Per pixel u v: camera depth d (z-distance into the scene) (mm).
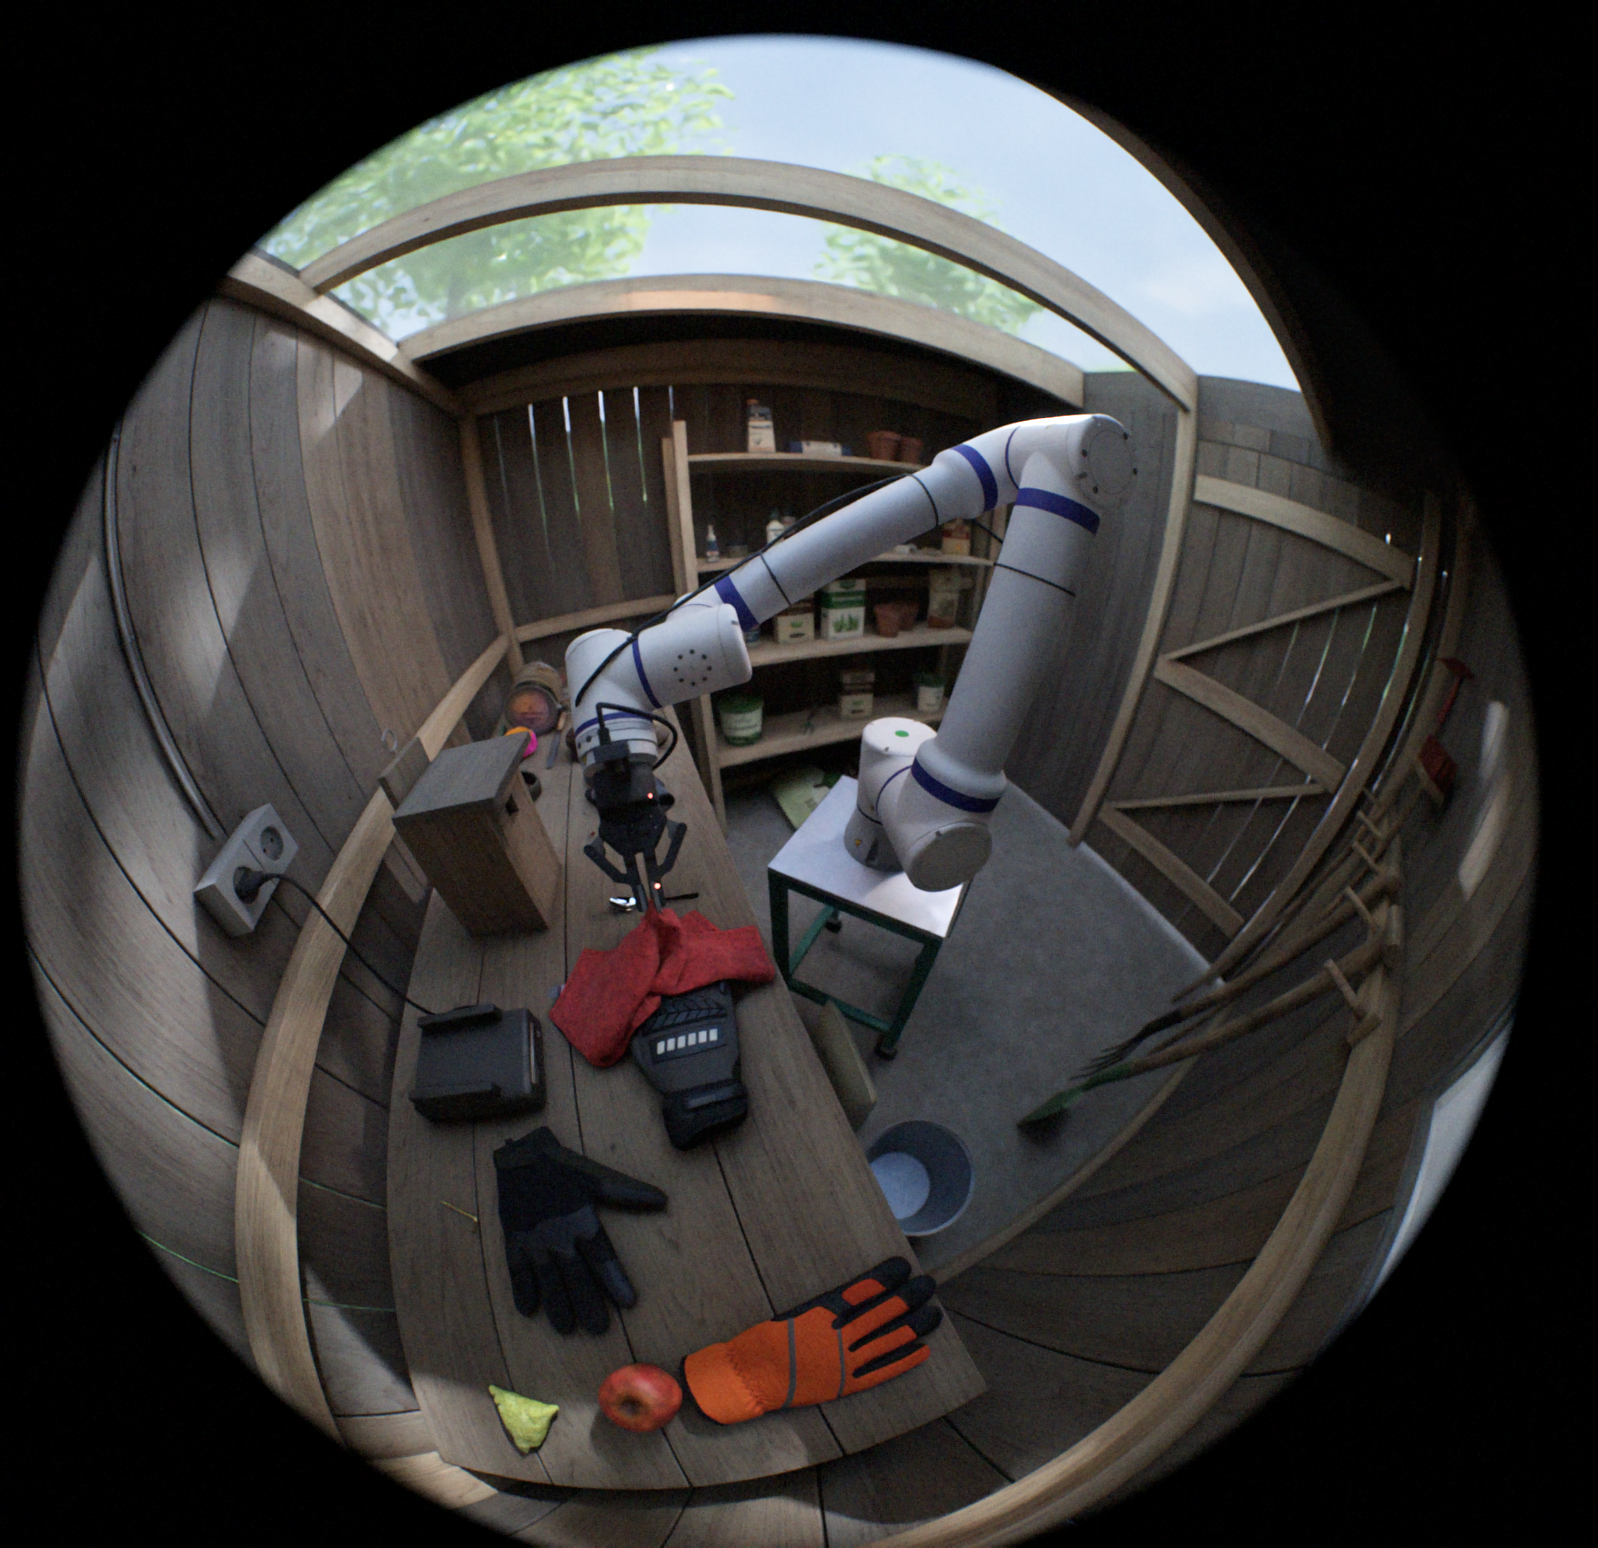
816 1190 332
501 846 493
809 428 1413
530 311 524
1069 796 1925
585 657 466
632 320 785
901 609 1810
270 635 303
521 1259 236
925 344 862
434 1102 323
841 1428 127
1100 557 1363
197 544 134
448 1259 222
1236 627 910
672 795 822
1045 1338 217
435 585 871
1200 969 1258
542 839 635
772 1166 353
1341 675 567
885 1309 221
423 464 721
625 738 462
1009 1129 982
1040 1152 905
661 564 1586
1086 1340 168
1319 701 671
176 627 135
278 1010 240
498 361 772
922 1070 1176
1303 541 541
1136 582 1249
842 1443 112
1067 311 455
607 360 980
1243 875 1066
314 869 379
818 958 1539
